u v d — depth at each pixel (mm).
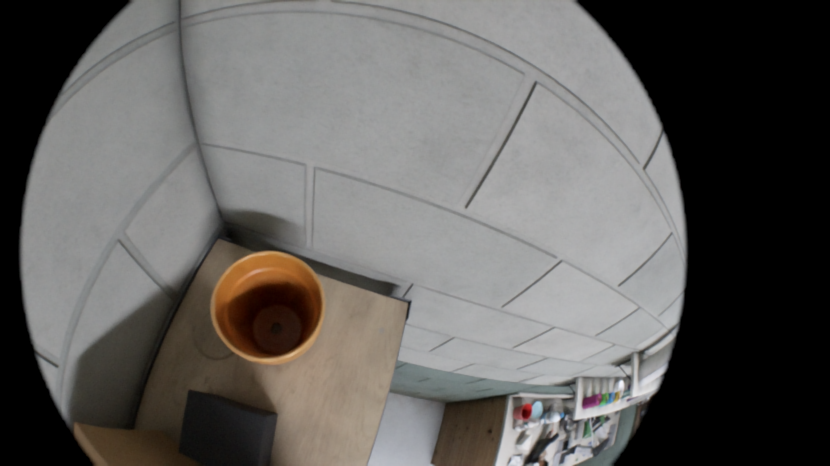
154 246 300
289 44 191
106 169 171
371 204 349
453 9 127
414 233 370
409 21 153
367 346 406
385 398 362
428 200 319
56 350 105
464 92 192
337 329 415
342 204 365
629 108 98
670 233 143
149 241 286
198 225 405
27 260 65
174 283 371
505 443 1002
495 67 159
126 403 239
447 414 1808
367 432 328
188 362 338
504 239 321
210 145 332
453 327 591
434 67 182
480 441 1202
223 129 300
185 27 166
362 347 404
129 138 189
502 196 269
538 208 260
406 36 164
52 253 110
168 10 123
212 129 303
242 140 311
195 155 332
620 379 722
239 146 326
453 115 215
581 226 248
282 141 299
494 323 523
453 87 192
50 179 87
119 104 149
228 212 462
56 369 96
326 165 320
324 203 373
